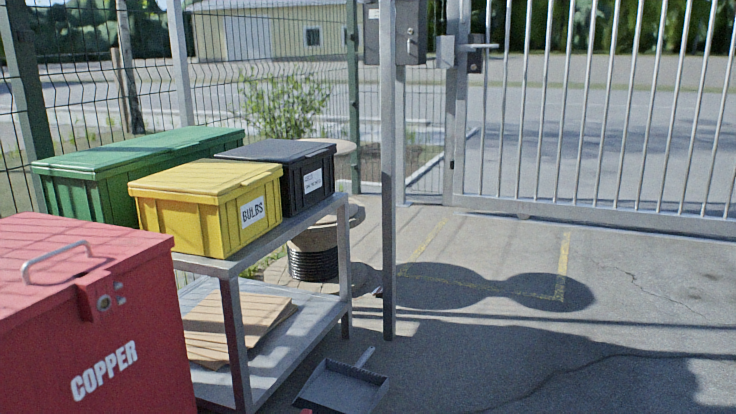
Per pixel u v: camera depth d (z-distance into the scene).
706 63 2.559
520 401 1.586
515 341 1.909
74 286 0.937
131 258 1.060
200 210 1.222
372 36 3.098
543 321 2.041
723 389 1.603
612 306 2.141
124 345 1.078
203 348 1.592
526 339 1.920
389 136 1.680
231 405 1.357
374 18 3.060
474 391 1.639
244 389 1.312
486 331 1.980
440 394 1.629
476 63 2.987
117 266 1.027
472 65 3.024
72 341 0.957
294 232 1.470
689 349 1.823
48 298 0.890
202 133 1.771
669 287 2.291
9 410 0.850
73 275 0.969
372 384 1.679
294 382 1.700
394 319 1.917
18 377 0.861
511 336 1.942
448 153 3.378
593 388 1.635
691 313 2.066
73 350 0.961
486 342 1.907
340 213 1.790
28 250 1.093
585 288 2.304
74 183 1.357
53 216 1.317
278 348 1.616
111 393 1.057
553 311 2.114
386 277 1.849
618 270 2.475
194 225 1.244
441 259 2.647
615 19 2.662
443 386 1.667
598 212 2.974
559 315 2.082
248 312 1.774
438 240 2.900
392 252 1.811
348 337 1.943
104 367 1.033
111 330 1.042
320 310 1.845
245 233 1.316
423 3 3.015
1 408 0.836
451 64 3.000
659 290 2.266
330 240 2.309
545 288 2.313
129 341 1.090
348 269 1.863
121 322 1.065
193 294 1.977
